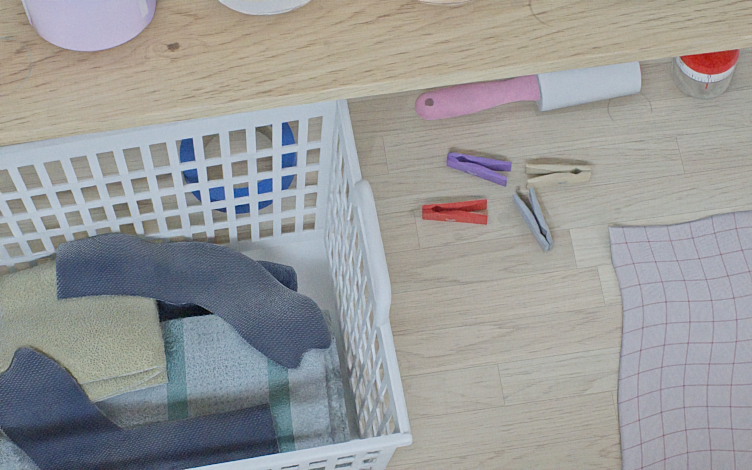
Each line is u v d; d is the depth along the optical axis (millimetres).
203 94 1360
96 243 1644
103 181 1594
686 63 1752
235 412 1556
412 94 1804
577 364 1680
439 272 1722
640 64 1814
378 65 1367
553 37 1375
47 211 1618
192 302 1631
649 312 1698
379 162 1772
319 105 1556
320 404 1558
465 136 1783
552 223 1741
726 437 1645
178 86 1363
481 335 1694
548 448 1646
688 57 1749
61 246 1649
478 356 1685
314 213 1751
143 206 1757
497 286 1715
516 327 1697
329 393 1573
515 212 1747
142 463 1545
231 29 1383
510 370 1679
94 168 1576
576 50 1370
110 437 1559
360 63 1368
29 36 1385
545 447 1647
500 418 1659
